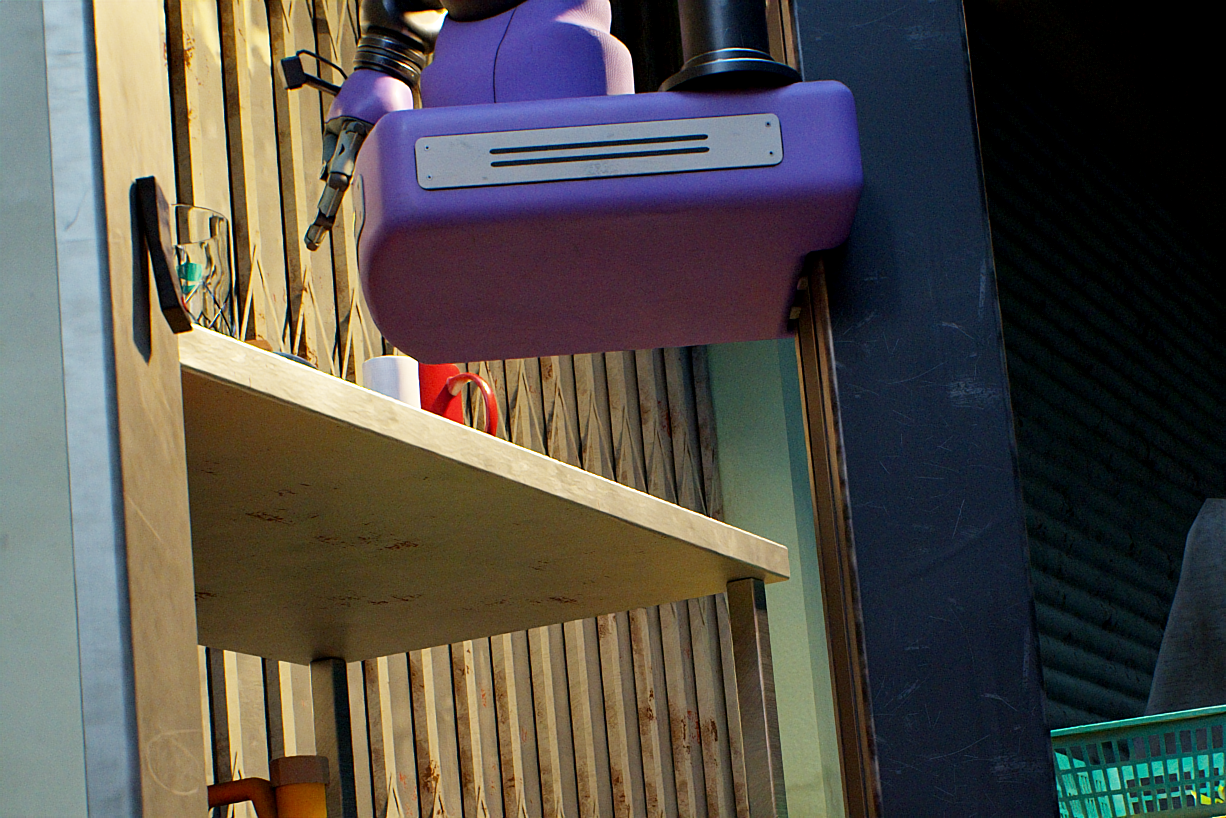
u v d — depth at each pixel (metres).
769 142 1.538
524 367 3.622
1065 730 2.578
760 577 2.518
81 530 0.726
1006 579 1.604
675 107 1.540
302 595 2.394
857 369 1.622
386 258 1.564
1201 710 2.529
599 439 3.857
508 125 1.532
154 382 0.805
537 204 1.525
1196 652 4.404
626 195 1.529
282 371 1.775
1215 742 4.412
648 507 2.274
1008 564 1.606
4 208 0.740
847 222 1.586
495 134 1.529
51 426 0.730
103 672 0.719
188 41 2.989
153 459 0.789
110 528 0.726
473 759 3.319
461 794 3.325
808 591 4.133
